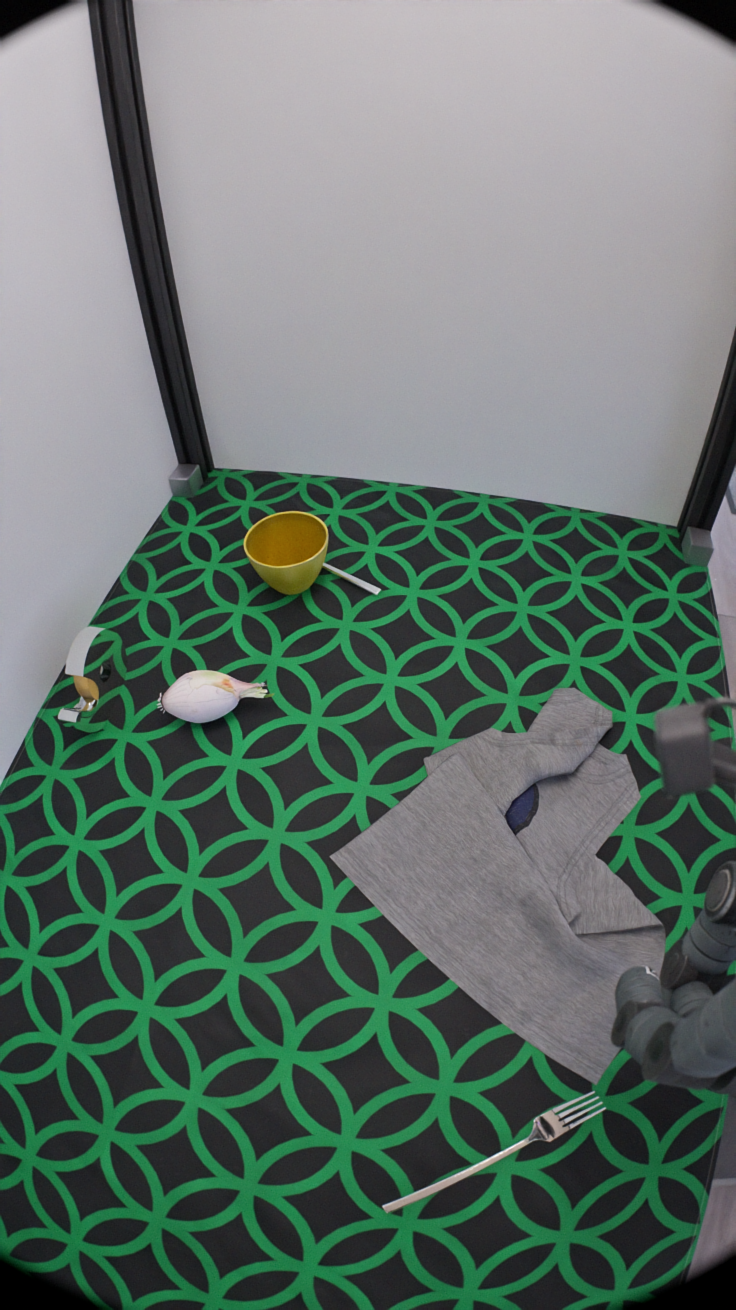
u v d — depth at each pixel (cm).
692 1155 34.9
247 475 94.5
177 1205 35.1
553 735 61.9
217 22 41.3
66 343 59.7
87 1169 36.4
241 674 70.4
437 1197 35.9
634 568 78.4
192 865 56.3
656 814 56.9
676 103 39.7
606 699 65.9
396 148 52.9
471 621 73.8
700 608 73.6
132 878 55.4
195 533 86.4
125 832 58.5
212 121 52.5
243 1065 44.1
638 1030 22.8
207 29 42.0
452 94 46.2
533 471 83.8
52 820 59.2
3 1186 33.7
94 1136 38.7
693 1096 38.7
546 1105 40.5
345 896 54.1
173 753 64.2
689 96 38.4
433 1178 37.1
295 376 80.6
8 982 47.7
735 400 62.2
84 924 52.2
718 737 61.7
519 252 60.0
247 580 79.8
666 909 50.6
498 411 77.8
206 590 79.1
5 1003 46.3
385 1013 47.0
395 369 76.6
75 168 49.4
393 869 55.3
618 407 72.3
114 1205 34.4
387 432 84.7
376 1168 37.9
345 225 61.9
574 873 53.2
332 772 62.2
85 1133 38.8
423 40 41.3
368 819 58.9
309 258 66.3
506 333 68.8
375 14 39.4
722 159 42.9
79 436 66.9
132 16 39.6
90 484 71.3
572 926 50.2
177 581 80.4
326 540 73.1
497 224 57.9
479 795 57.5
